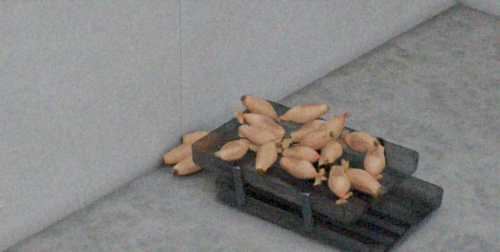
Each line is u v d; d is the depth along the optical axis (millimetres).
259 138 2446
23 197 2248
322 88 2840
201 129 2595
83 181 2361
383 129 2673
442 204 2412
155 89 2435
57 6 2153
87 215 2362
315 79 2871
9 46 2098
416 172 2517
